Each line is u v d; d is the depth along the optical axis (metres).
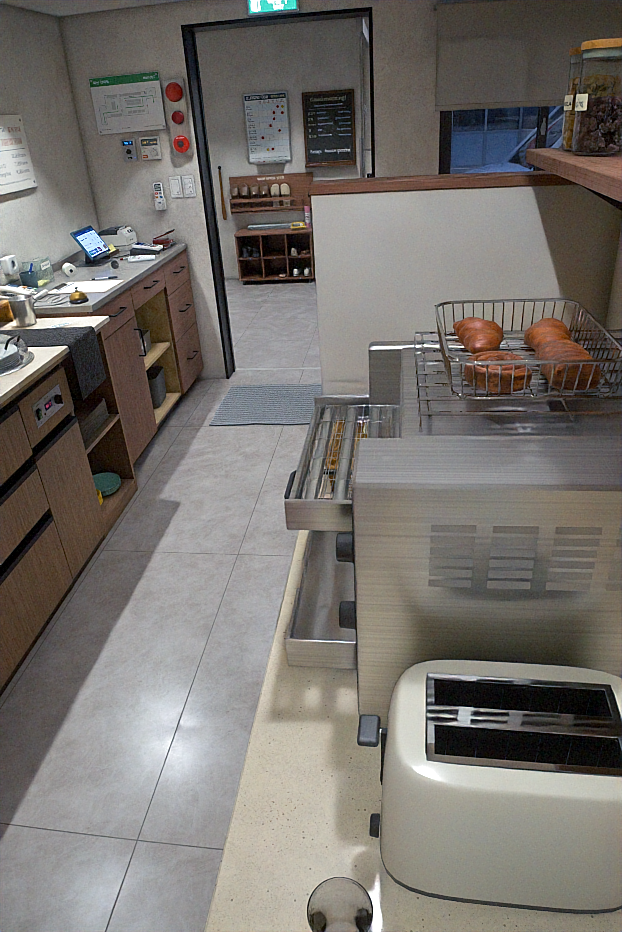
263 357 4.671
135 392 3.181
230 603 2.343
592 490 0.580
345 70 5.844
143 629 2.249
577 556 0.615
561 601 0.649
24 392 2.195
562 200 1.291
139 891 1.461
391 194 1.328
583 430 0.676
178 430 3.671
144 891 1.461
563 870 0.561
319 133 6.136
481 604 0.664
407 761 0.560
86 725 1.895
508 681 0.629
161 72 3.433
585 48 0.954
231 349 4.361
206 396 4.090
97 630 2.257
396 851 0.606
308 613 0.937
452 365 0.865
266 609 2.303
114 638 2.217
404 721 0.598
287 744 0.800
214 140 6.298
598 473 0.598
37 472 2.184
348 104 5.975
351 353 1.519
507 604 0.659
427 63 3.259
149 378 3.829
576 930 0.589
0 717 1.936
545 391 0.771
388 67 3.291
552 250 1.343
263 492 3.014
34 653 2.173
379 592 0.673
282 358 4.626
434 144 3.452
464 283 1.403
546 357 0.719
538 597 0.650
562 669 0.639
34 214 3.197
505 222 1.327
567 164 0.944
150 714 1.920
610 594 0.637
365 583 0.669
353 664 0.868
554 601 0.650
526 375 0.675
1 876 1.503
